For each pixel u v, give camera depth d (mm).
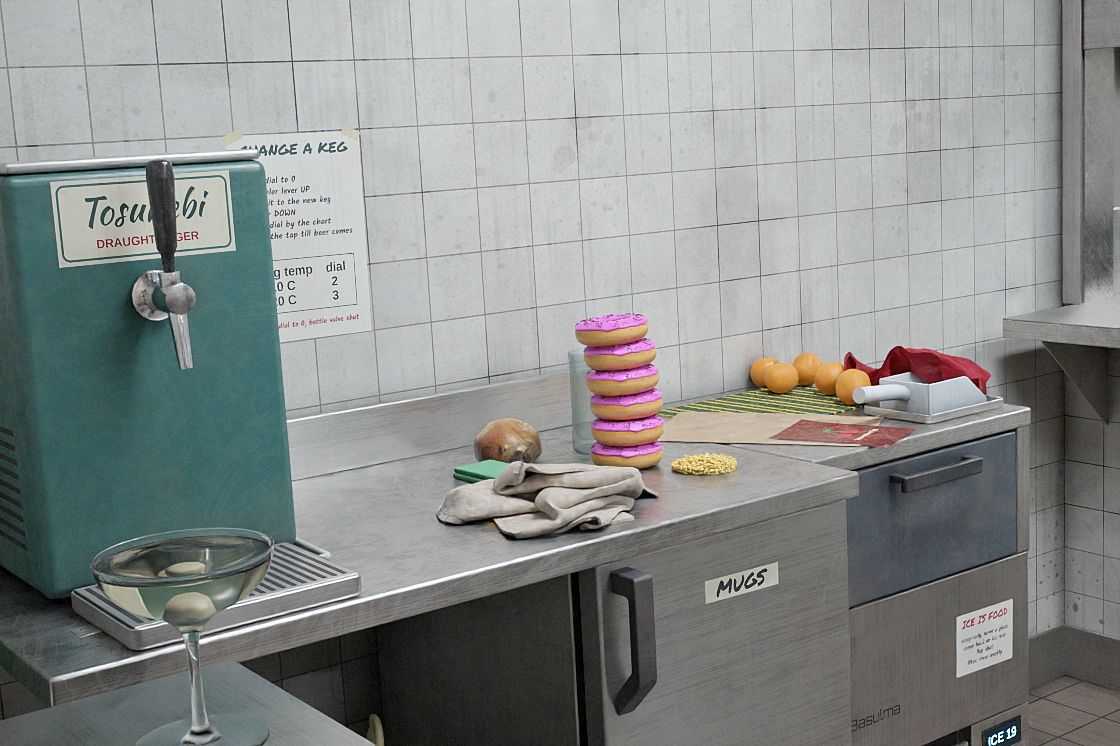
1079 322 2975
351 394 2275
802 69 2764
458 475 2156
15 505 1678
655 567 1901
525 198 2428
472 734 2140
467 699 2137
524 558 1752
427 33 2292
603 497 1902
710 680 1977
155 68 2047
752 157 2712
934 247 3028
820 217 2829
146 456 1676
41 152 1968
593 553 1811
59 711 1348
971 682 2430
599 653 1866
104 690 1465
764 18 2696
